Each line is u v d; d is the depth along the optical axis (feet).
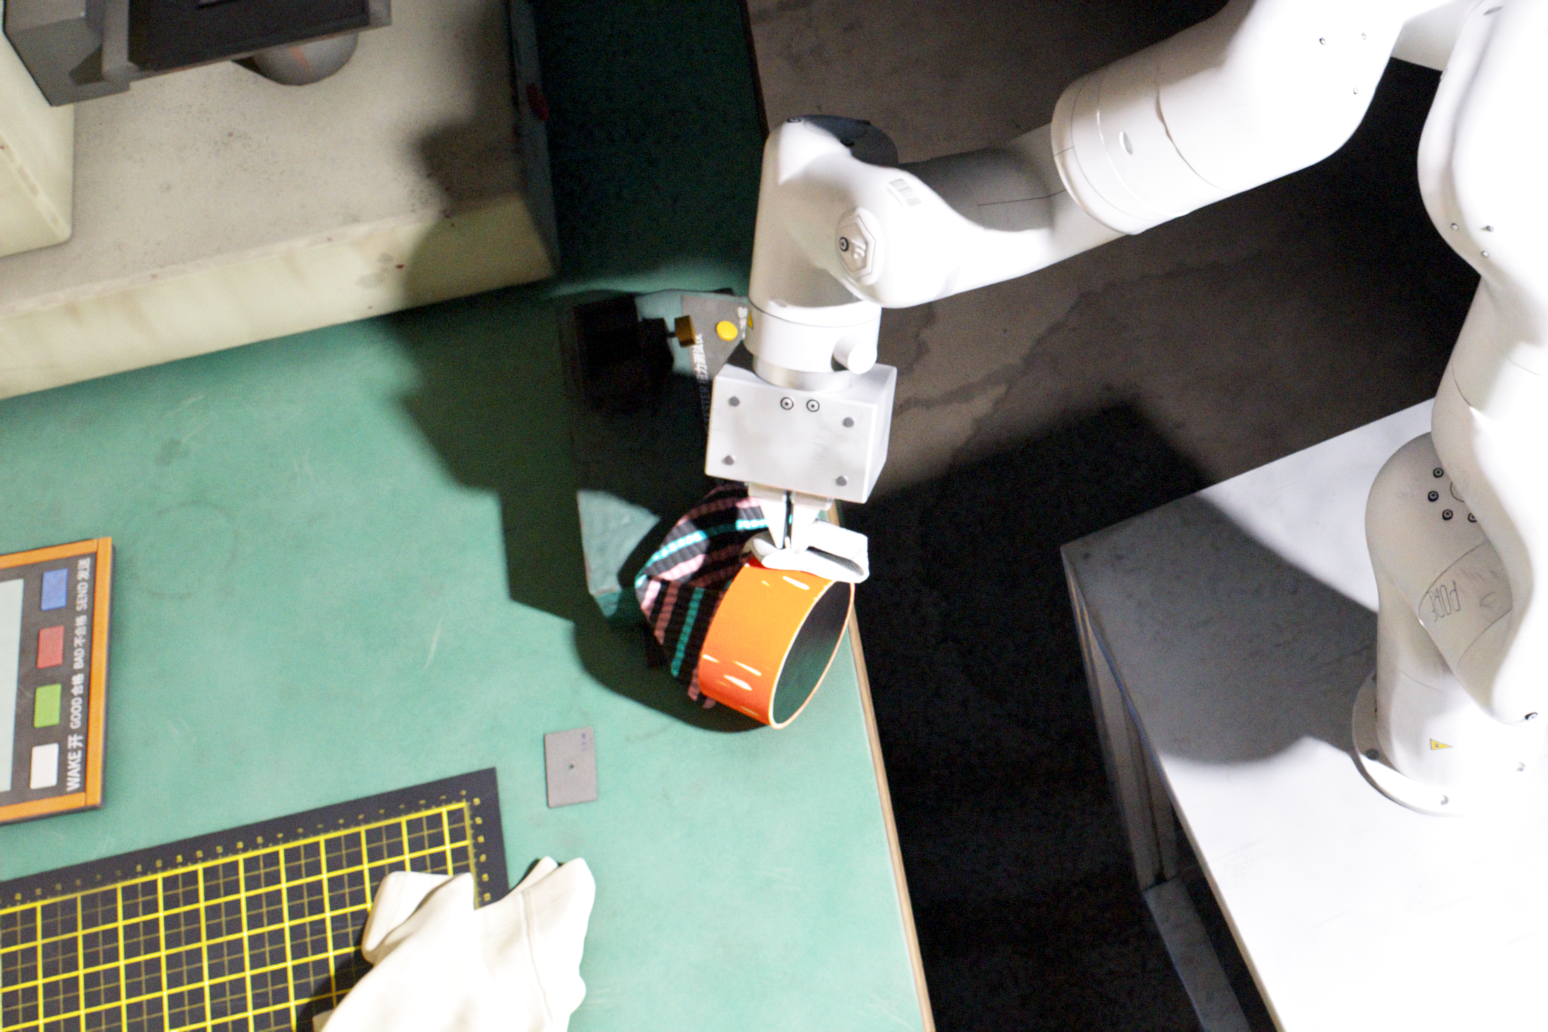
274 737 5.097
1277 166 4.074
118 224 5.341
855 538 5.087
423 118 5.499
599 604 5.111
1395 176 9.156
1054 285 8.890
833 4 9.567
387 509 5.387
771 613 4.892
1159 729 5.520
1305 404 8.640
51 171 5.252
